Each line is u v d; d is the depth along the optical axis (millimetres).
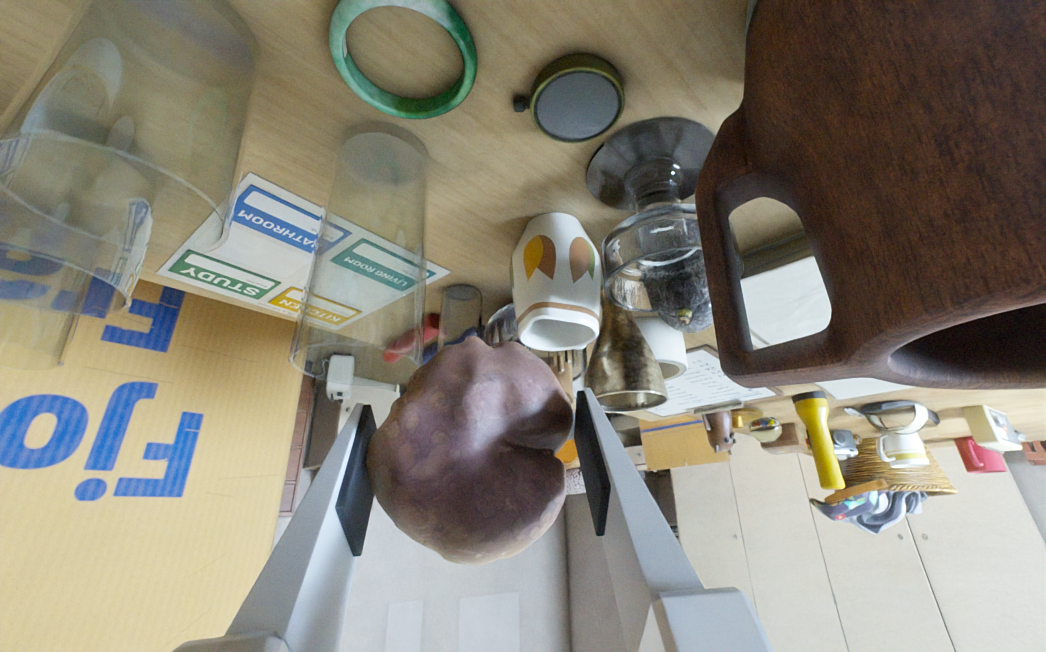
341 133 283
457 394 118
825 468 912
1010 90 116
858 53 142
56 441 482
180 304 590
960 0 125
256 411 615
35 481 465
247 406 610
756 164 196
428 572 3442
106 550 484
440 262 417
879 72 138
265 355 644
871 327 140
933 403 1060
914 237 128
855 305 147
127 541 496
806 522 2725
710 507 3116
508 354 131
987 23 121
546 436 129
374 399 3093
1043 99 111
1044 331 171
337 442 113
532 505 120
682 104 267
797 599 2659
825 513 1461
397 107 255
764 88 175
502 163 307
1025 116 113
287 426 637
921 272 125
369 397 3072
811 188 164
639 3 216
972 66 121
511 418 122
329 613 94
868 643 2414
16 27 228
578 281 324
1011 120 114
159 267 417
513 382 125
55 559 460
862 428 1309
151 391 545
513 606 3883
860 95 142
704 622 72
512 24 224
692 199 343
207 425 573
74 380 504
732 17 223
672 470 3368
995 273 111
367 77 249
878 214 137
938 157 124
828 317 466
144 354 551
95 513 486
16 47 237
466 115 272
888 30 136
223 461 574
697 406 876
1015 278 108
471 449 114
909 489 1325
